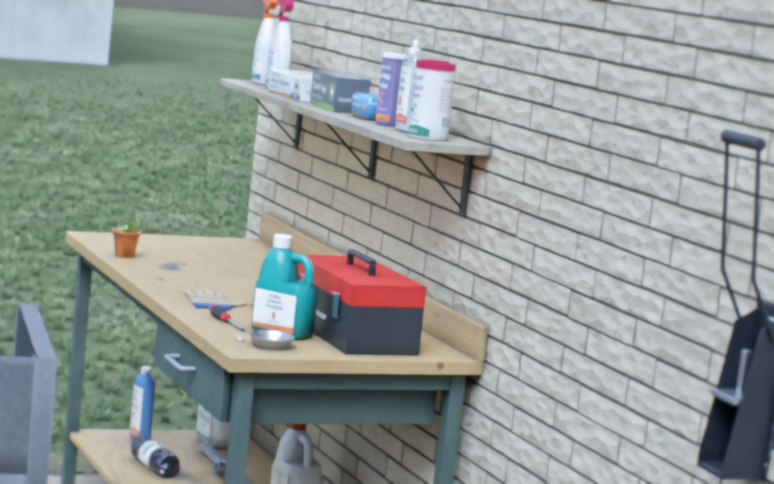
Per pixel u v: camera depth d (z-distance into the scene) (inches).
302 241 233.27
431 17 202.68
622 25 165.57
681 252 155.53
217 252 234.24
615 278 165.57
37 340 173.44
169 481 223.83
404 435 205.24
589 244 169.68
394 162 211.41
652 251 159.74
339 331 185.70
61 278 380.49
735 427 141.02
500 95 187.76
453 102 196.90
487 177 189.06
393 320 185.29
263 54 232.95
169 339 197.75
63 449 241.63
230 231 464.25
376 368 183.37
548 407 175.54
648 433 159.13
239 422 180.13
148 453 226.75
